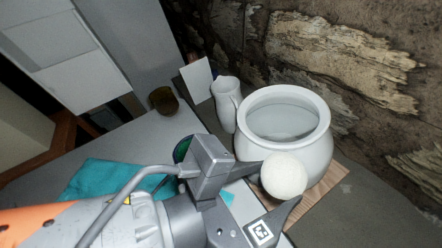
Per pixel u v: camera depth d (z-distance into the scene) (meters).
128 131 0.595
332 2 0.381
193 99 0.894
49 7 0.607
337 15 0.391
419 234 0.412
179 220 0.159
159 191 0.402
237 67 0.920
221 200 0.197
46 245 0.107
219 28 0.877
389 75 0.353
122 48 0.956
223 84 0.684
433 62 0.299
